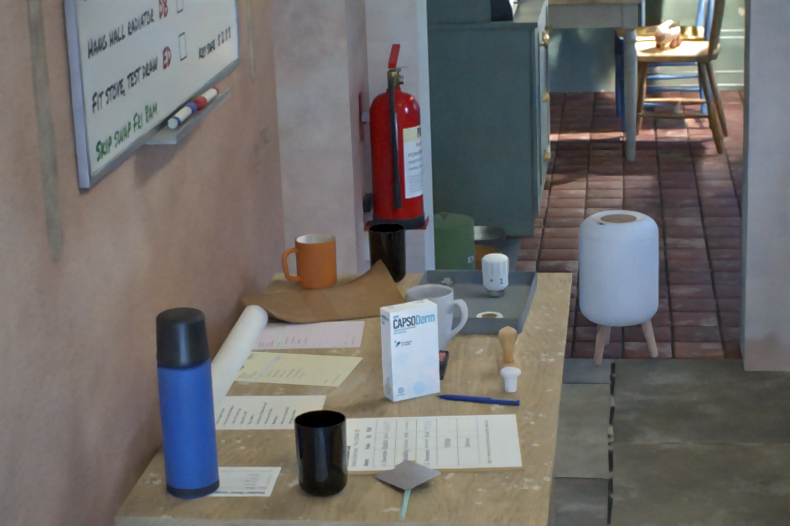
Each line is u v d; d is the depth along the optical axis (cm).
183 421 247.2
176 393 246.1
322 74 481.4
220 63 323.2
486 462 258.5
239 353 301.1
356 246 494.8
